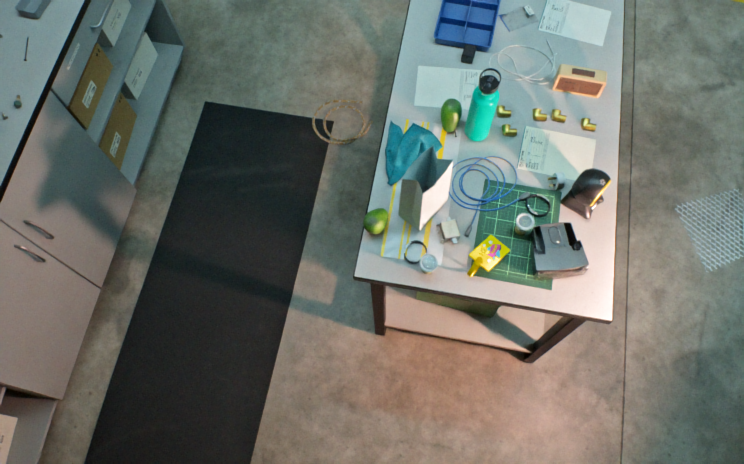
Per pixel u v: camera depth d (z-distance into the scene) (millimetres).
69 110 2292
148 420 2397
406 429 2368
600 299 1669
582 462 2312
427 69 1964
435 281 1696
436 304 2367
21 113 1908
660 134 2836
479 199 1774
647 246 2631
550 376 2434
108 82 2498
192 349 2498
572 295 1675
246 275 2612
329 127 2882
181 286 2600
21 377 2067
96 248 2429
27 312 2053
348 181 2777
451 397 2410
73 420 2404
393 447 2345
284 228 2691
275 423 2387
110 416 2405
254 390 2431
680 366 2438
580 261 1653
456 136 1864
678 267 2593
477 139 1850
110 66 2507
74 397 2438
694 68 2970
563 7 2045
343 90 2963
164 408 2413
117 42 2574
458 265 1713
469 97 1921
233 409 2406
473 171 1824
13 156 1852
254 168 2807
